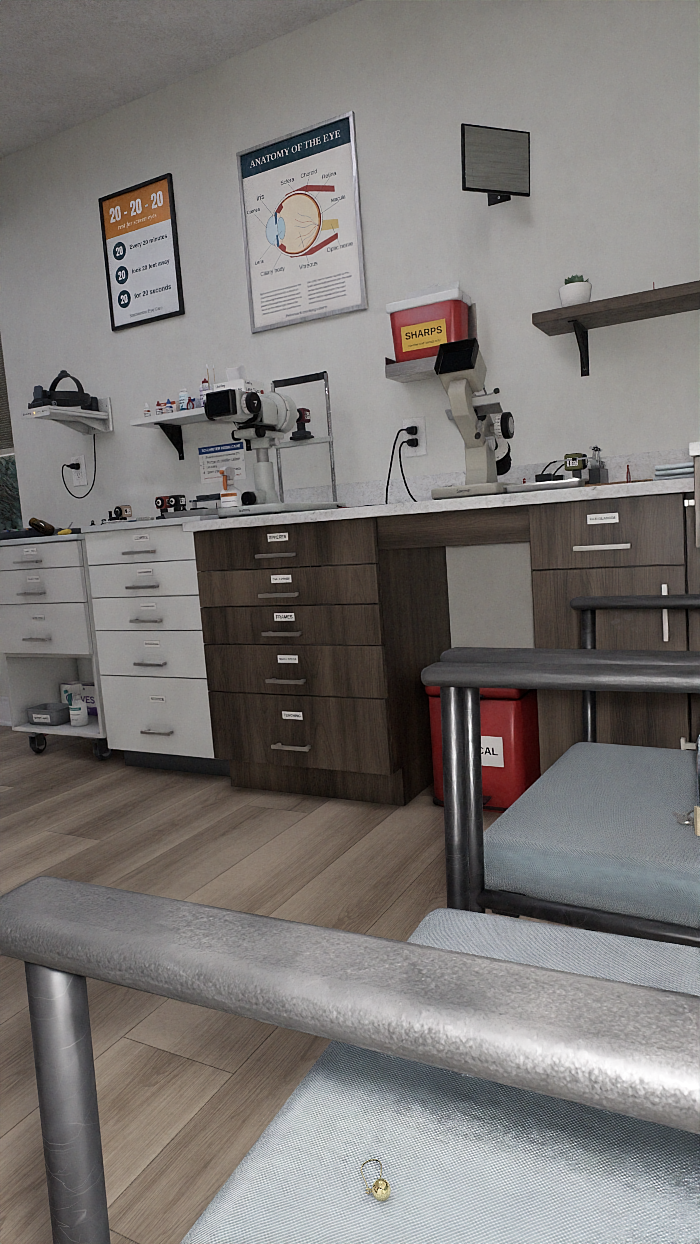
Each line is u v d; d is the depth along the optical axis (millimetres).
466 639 2585
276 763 2375
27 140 3162
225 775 2678
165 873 1932
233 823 2235
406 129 2457
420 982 228
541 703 1959
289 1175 431
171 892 1825
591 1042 197
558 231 2284
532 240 2321
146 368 3070
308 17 2531
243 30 2572
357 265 2584
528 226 2321
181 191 2884
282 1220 403
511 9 2265
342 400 2685
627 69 2144
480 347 2436
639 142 2154
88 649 2848
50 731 3034
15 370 3414
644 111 2138
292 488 2826
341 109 2549
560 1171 421
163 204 2918
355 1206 408
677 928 730
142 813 2372
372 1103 481
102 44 2591
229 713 2435
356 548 2149
